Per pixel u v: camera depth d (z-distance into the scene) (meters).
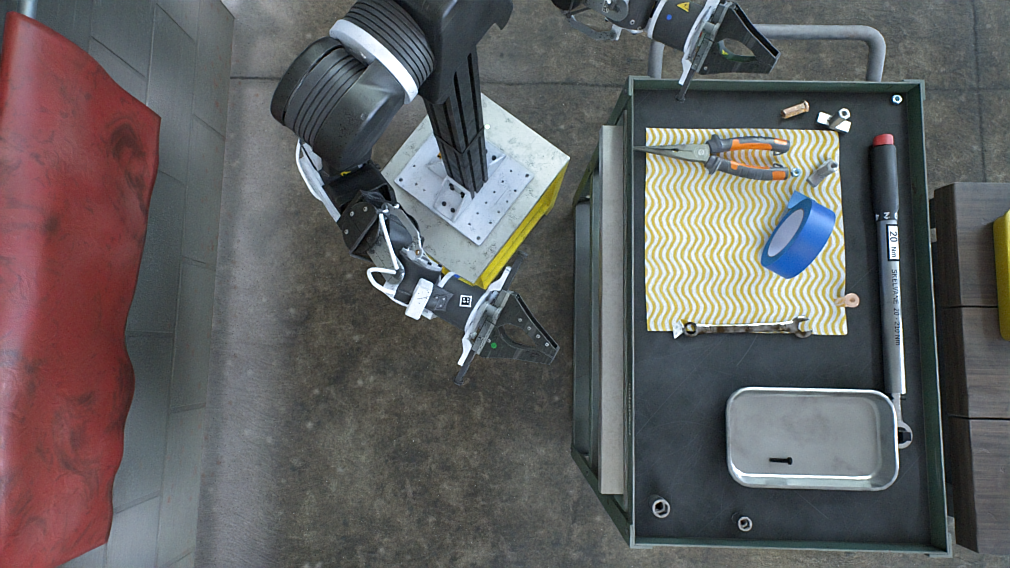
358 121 0.559
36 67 0.942
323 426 1.721
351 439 1.717
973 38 1.830
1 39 1.014
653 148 0.912
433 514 1.692
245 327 1.755
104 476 1.112
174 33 1.528
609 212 0.926
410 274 0.693
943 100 1.809
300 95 0.556
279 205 1.793
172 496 1.562
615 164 0.934
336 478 1.705
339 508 1.696
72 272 1.012
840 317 0.893
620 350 0.902
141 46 1.392
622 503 0.886
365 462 1.709
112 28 1.290
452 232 1.299
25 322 0.913
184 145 1.584
